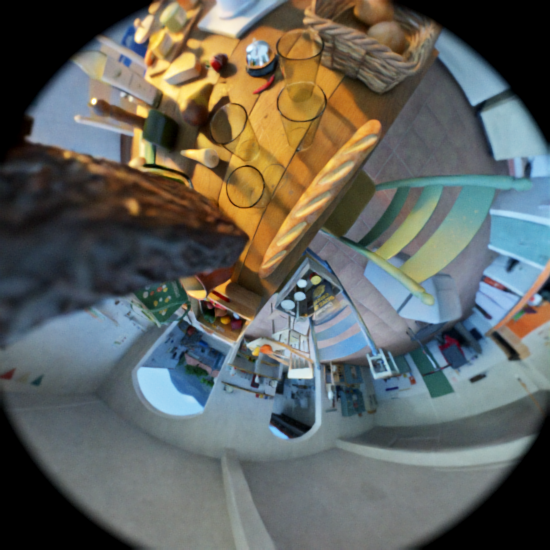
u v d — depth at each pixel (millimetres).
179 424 664
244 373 2090
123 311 829
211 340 4267
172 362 2835
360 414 1763
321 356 508
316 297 575
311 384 3405
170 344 2516
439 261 97
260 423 1287
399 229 207
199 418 924
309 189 157
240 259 324
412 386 1461
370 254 280
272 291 381
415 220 155
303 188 182
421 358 1739
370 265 850
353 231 778
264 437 1054
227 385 1626
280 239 226
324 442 1102
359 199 347
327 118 76
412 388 1416
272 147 134
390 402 1739
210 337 3909
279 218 233
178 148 122
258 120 95
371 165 415
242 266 341
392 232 659
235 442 817
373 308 1257
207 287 199
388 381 2383
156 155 119
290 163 153
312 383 3402
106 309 537
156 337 1513
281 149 135
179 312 751
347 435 1256
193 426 759
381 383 2582
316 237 897
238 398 1574
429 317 258
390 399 1822
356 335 396
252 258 315
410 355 2192
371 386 2600
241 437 934
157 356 1877
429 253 121
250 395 1730
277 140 123
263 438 1031
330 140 106
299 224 196
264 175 176
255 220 245
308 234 244
